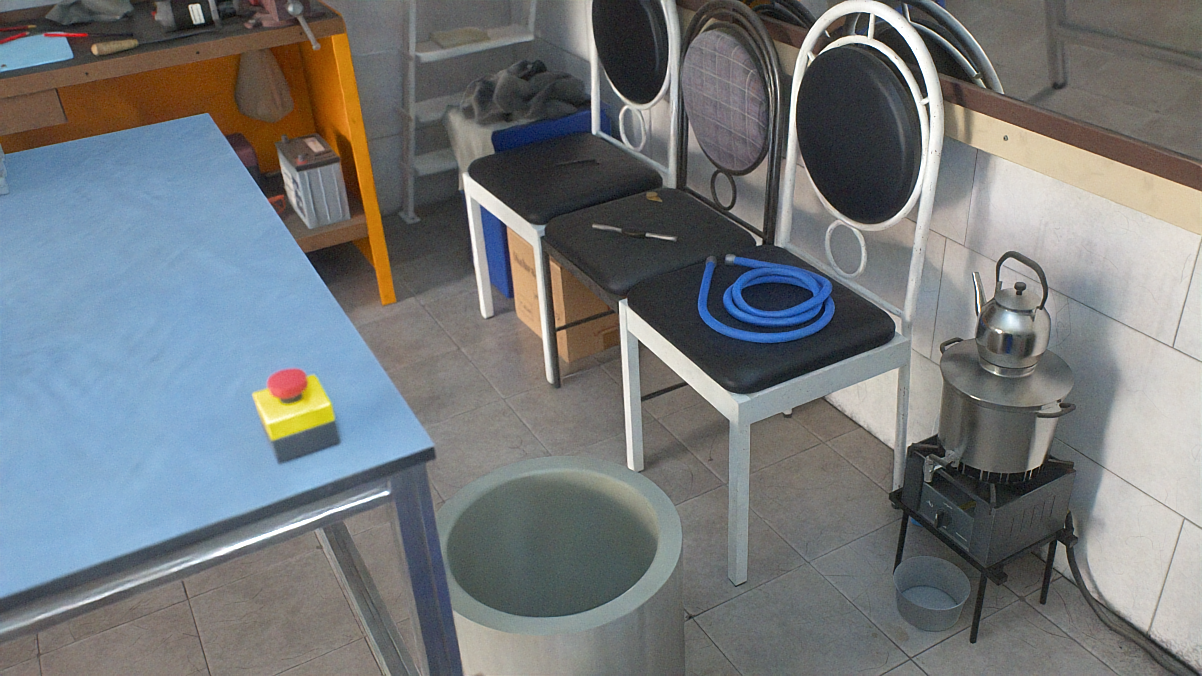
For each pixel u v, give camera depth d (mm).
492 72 3681
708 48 2296
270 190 3292
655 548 1665
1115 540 1922
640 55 2597
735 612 2035
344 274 3361
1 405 1229
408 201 3623
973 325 2081
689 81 2411
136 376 1267
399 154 3645
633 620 1485
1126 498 1870
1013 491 1996
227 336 1337
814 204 2421
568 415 2628
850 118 1953
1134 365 1770
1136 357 1762
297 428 1090
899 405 2111
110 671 1999
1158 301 1691
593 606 1897
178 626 2089
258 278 1470
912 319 1998
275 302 1407
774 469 2400
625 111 3096
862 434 2492
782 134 2218
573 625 1456
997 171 1907
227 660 2006
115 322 1385
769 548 2181
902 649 1934
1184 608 1829
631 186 2612
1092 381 1859
